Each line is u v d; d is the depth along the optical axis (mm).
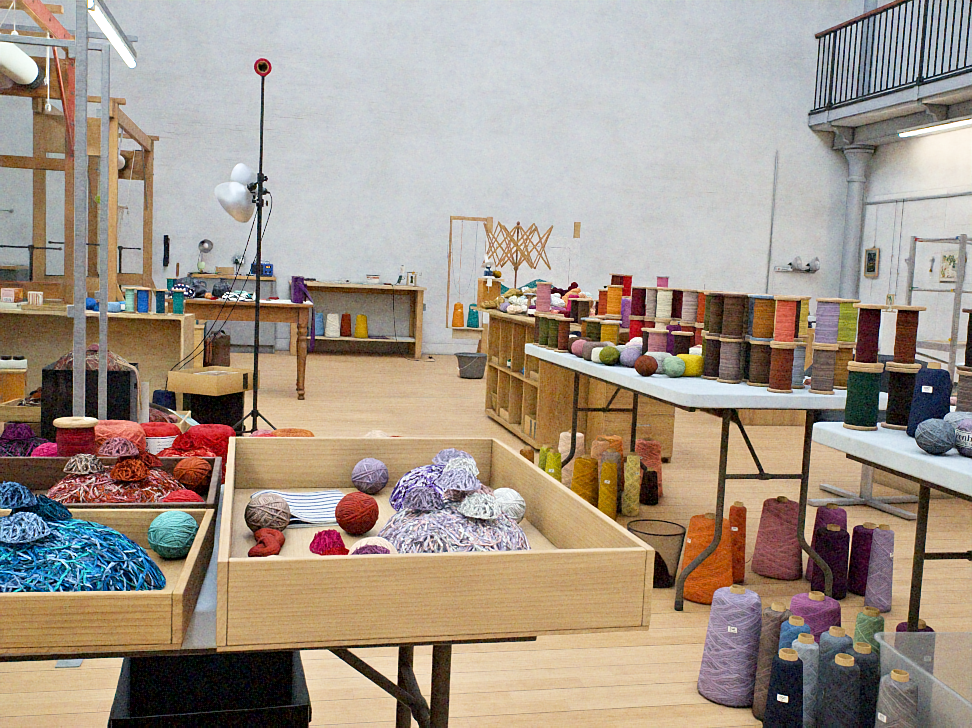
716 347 3317
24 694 2347
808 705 2161
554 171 12384
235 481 1396
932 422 1989
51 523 944
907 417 2337
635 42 12441
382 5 11715
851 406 2307
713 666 2482
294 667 1939
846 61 13101
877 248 12475
